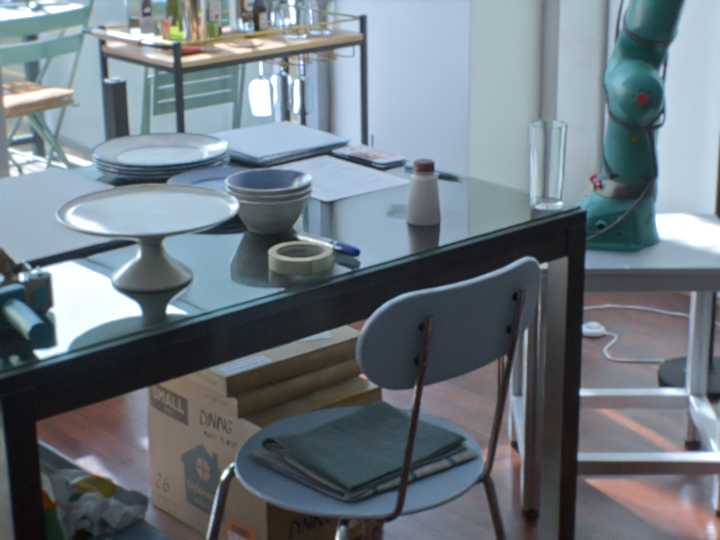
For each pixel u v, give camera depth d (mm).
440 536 3091
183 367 2145
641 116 2958
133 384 2093
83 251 2438
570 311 2701
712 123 4420
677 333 4202
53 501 2181
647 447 3490
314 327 2297
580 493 3269
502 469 3388
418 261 2409
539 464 3118
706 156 4463
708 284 2984
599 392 3457
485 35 4433
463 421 3644
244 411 2899
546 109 4653
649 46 2992
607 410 3697
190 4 4136
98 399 2059
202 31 4176
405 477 2183
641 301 4463
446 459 2377
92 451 3507
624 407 3452
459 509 3205
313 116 4958
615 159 3062
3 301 2072
